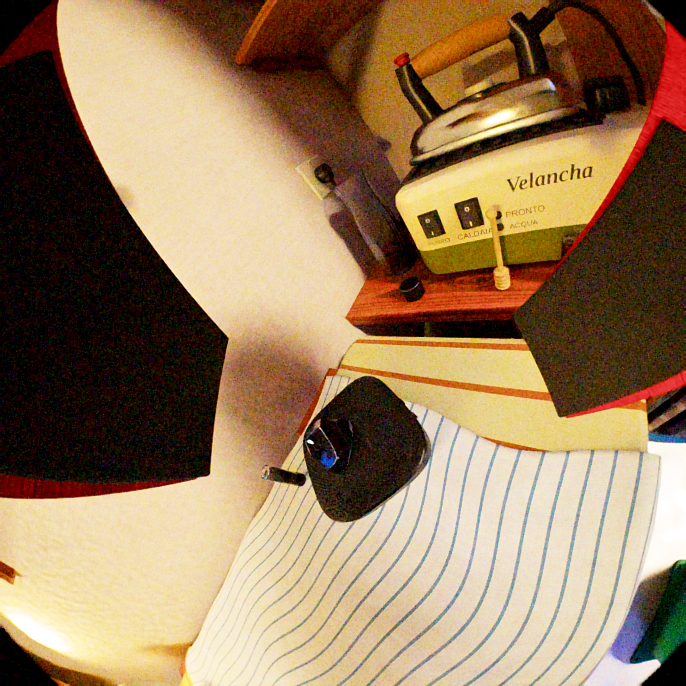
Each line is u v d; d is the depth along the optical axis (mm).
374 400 191
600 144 70
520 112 115
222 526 236
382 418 174
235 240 262
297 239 338
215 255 244
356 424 185
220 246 247
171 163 180
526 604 55
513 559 80
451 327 526
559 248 165
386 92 369
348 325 435
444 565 103
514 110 117
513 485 112
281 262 319
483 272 263
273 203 299
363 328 470
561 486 90
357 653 75
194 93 169
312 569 149
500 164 138
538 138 114
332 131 379
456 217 206
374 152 498
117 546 122
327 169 336
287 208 319
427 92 160
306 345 360
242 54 177
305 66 284
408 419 160
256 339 294
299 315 348
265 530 207
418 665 53
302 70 295
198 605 171
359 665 65
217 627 124
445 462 155
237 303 272
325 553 155
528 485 105
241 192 259
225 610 142
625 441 73
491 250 218
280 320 323
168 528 179
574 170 100
